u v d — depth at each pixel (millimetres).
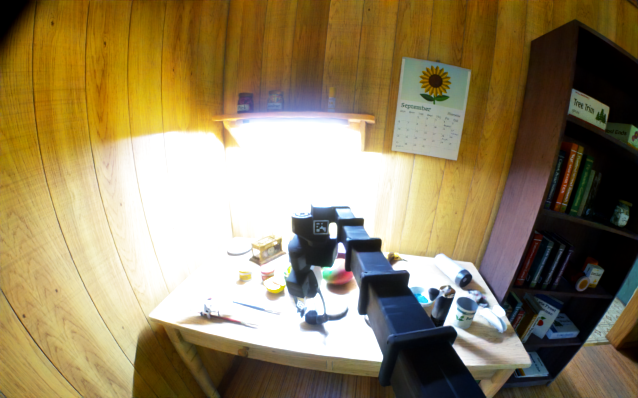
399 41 706
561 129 568
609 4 427
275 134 909
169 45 454
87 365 362
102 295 431
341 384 1257
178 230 740
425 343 171
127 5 254
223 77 785
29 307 223
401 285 246
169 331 636
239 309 680
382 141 909
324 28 689
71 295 335
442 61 732
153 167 567
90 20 191
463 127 854
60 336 296
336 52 740
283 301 742
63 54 177
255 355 661
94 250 402
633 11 395
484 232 1069
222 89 800
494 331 693
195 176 785
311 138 915
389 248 1140
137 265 559
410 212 1049
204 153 808
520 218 818
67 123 256
